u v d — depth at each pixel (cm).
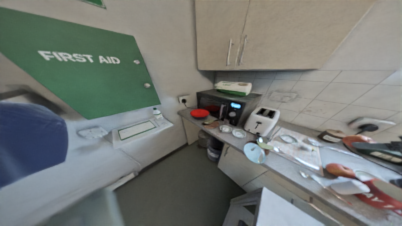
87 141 55.9
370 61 41.4
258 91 81.1
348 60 44.9
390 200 25.2
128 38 37.3
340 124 56.7
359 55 42.4
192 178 99.4
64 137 27.8
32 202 52.8
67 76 32.1
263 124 52.8
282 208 32.0
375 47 39.2
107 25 40.1
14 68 31.7
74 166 57.8
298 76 59.3
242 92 65.9
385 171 39.2
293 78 61.4
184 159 120.8
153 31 51.2
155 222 70.1
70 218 5.8
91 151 60.0
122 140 52.3
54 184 55.5
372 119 46.9
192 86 91.1
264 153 44.8
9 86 32.5
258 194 38.4
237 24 46.1
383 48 38.2
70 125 47.7
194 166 112.0
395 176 37.3
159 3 47.4
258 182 59.2
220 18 50.1
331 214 35.1
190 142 142.8
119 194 85.7
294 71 59.5
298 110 67.9
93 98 39.1
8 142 20.3
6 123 20.3
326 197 30.7
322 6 28.9
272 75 68.5
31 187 49.4
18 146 21.4
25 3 28.2
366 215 26.9
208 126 66.6
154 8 47.1
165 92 74.6
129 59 40.6
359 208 28.3
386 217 26.3
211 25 55.2
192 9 58.5
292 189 42.5
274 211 31.2
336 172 35.5
